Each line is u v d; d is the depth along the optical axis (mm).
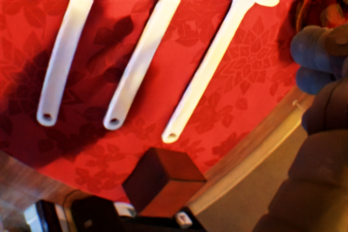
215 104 277
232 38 261
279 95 334
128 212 1086
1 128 157
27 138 174
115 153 230
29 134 175
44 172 189
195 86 244
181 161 252
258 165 1621
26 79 166
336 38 76
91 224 910
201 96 263
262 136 1702
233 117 300
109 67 204
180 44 232
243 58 277
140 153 246
